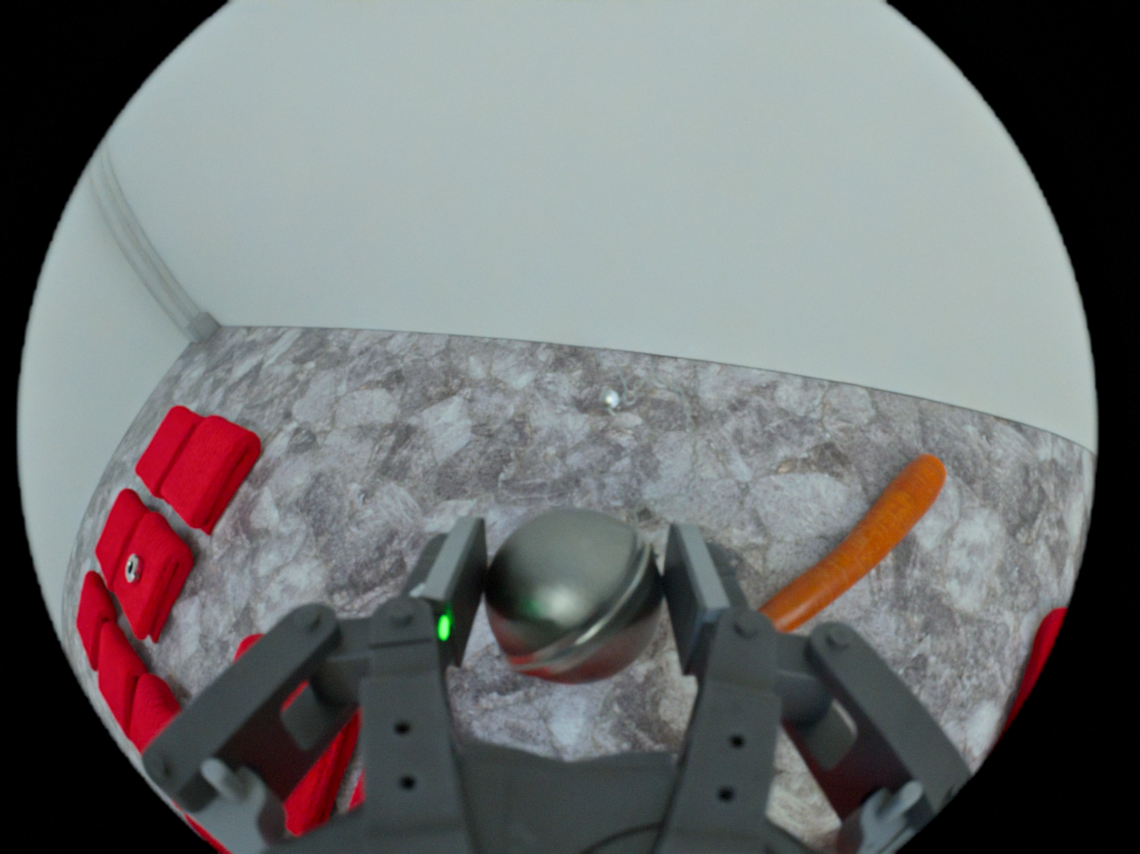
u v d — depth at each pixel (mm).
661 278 259
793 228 197
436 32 166
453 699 205
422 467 303
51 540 322
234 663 60
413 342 394
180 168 296
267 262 390
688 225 223
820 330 240
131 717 177
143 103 203
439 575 93
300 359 433
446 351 374
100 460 445
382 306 387
